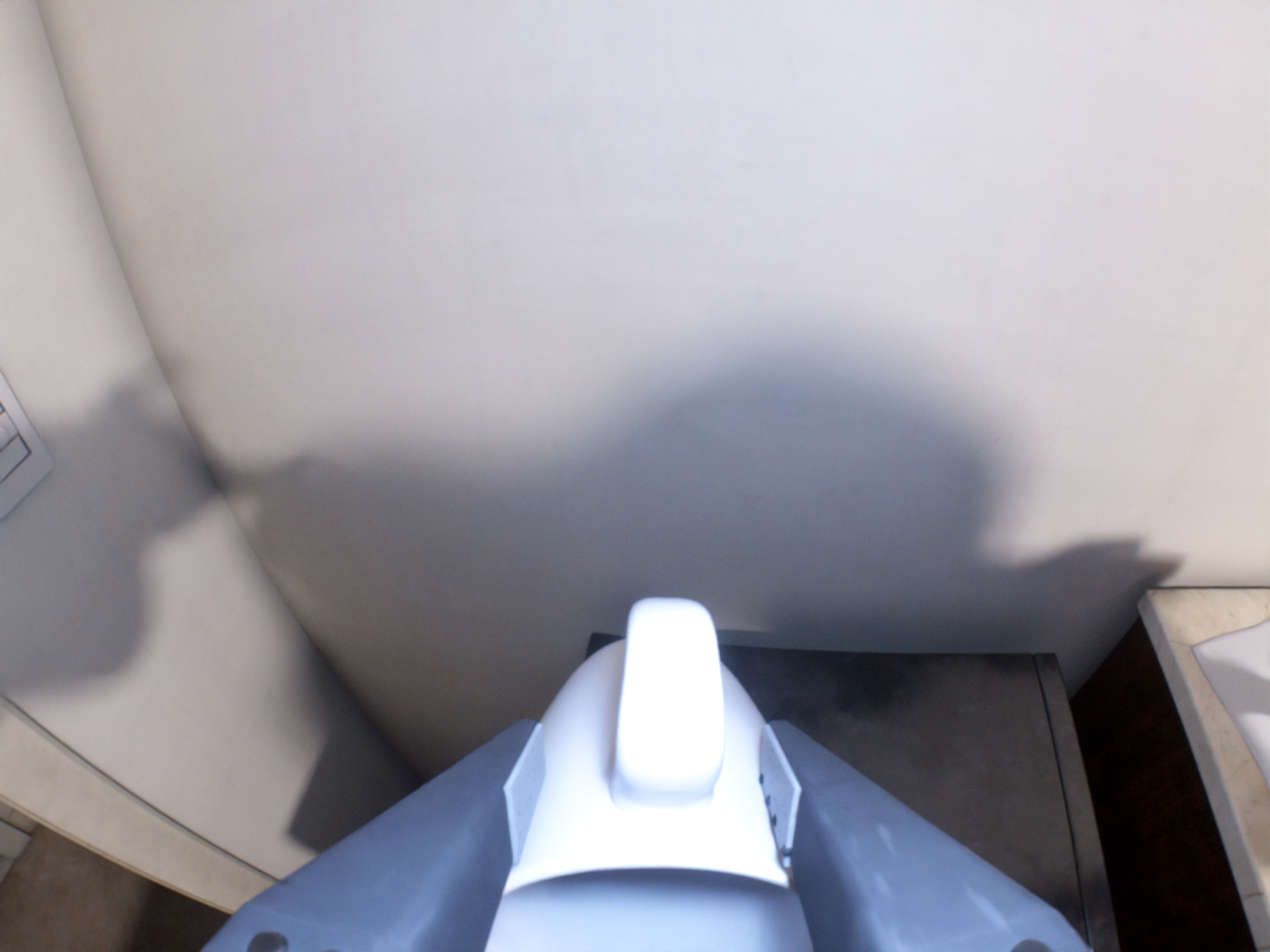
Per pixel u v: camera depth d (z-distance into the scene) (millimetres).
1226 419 335
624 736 95
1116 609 492
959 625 537
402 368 445
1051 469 405
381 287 401
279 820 663
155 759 465
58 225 330
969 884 55
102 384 412
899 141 285
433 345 428
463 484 515
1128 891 372
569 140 319
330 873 58
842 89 273
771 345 388
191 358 471
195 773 522
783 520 484
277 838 652
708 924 143
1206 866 289
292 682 732
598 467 478
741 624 578
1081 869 315
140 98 303
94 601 409
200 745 538
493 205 352
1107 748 482
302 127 322
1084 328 328
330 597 686
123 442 445
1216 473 367
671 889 159
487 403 455
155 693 479
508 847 91
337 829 803
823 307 364
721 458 454
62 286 349
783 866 99
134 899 865
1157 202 259
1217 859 281
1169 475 381
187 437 536
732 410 425
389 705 870
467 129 319
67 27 258
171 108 310
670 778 94
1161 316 304
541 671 697
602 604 590
